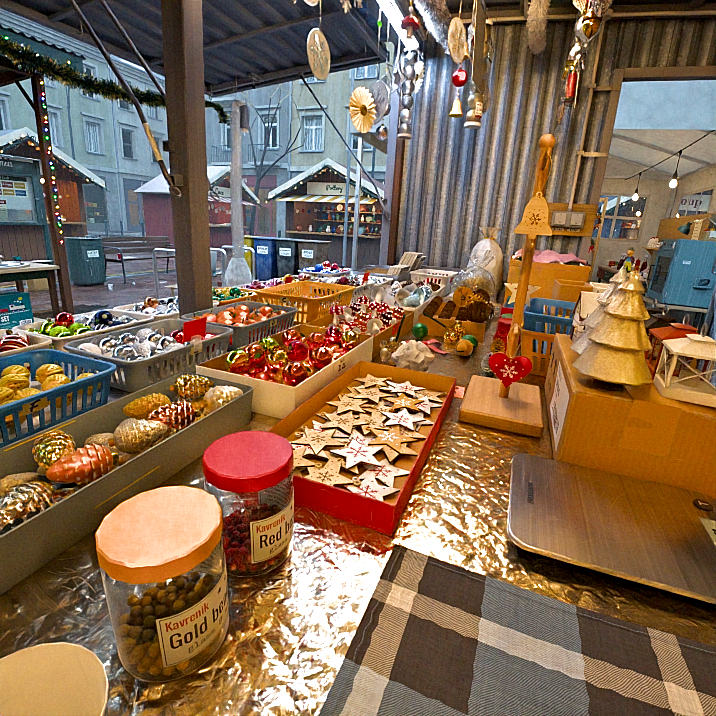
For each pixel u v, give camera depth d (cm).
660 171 601.9
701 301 358.0
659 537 36.2
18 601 28.3
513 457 48.7
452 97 204.3
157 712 22.5
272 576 32.3
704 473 43.3
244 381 59.4
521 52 188.3
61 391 50.7
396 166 212.1
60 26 163.7
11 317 343.2
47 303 547.8
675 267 359.0
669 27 165.5
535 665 26.3
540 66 186.6
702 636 28.6
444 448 53.3
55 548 32.2
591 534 36.3
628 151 567.6
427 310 111.1
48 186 337.9
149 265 1027.3
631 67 173.1
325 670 25.5
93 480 37.2
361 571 33.3
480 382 71.6
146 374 63.2
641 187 620.7
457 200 217.0
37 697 19.1
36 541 30.5
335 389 65.8
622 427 45.4
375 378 72.3
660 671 26.0
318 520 38.9
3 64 291.0
